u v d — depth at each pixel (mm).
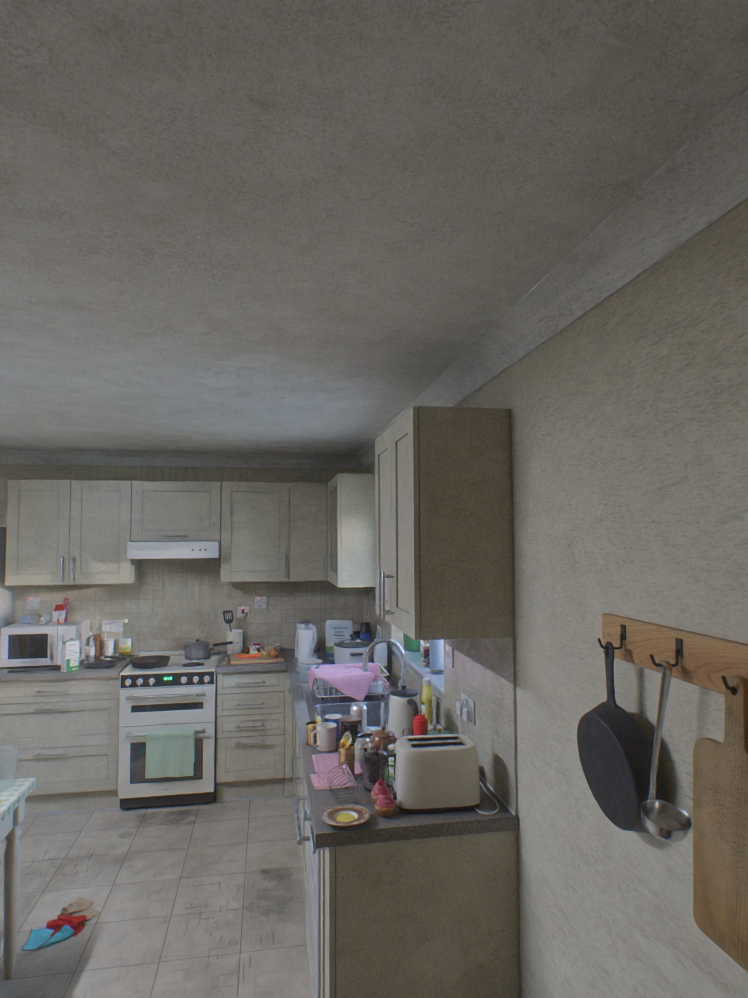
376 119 969
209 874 3334
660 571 1252
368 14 774
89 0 752
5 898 2556
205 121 971
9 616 4482
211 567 4818
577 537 1587
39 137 1008
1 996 2452
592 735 1346
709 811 1012
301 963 2634
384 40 815
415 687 3257
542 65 859
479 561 1974
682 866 1182
